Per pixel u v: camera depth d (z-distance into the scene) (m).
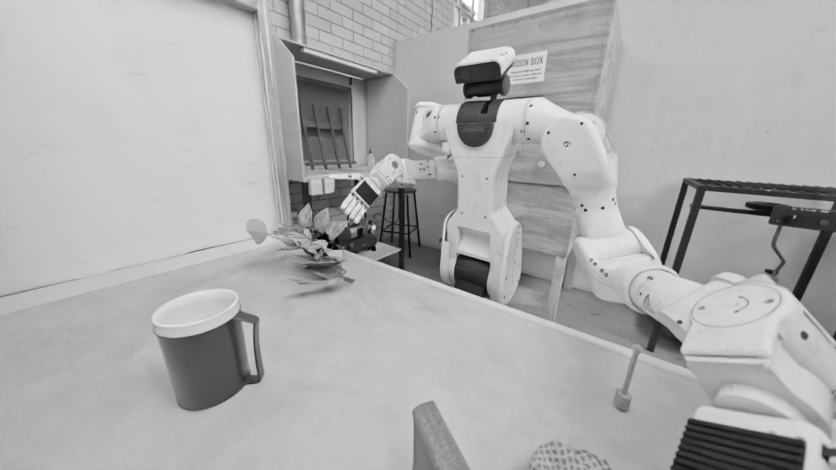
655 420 0.397
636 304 0.474
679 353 1.561
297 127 1.482
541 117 0.601
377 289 0.738
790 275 1.571
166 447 0.344
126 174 0.791
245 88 0.989
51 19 0.642
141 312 0.610
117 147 0.767
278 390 0.428
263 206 1.122
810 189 1.225
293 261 0.897
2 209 0.641
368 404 0.410
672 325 0.373
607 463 0.333
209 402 0.394
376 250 2.368
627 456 0.349
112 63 0.731
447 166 1.053
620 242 0.587
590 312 1.936
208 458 0.333
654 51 1.709
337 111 2.176
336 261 0.805
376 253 2.302
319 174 1.703
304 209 0.820
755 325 0.250
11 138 0.631
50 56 0.649
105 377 0.442
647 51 1.728
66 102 0.681
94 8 0.691
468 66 0.647
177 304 0.410
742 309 0.273
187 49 0.848
